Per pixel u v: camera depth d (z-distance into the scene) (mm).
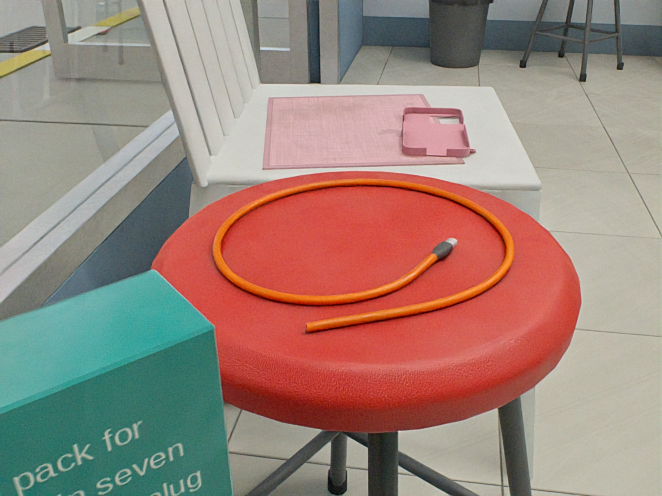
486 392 409
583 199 1777
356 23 3096
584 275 1444
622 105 2493
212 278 483
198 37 853
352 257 503
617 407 1088
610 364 1183
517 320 437
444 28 2888
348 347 413
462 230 540
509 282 475
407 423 403
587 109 2448
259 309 448
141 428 150
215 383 158
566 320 456
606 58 3121
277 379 404
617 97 2580
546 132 2234
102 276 915
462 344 415
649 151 2080
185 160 1178
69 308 158
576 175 1917
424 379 398
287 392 401
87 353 143
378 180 617
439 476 766
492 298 457
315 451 811
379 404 394
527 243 525
